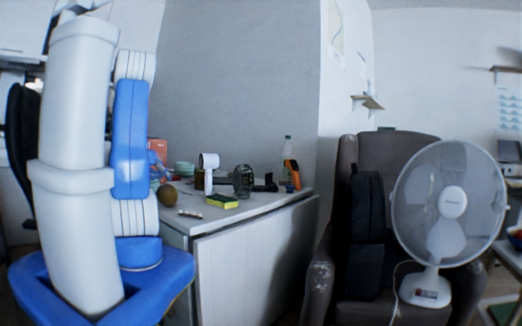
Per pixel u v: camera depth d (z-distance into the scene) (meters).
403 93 2.416
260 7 1.583
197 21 1.981
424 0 2.066
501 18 1.624
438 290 0.622
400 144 1.192
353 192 0.820
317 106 1.328
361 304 0.686
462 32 1.961
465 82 1.983
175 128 2.062
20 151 0.510
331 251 0.868
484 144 1.847
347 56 1.735
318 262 0.785
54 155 0.260
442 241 0.619
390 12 2.469
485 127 1.844
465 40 1.949
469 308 0.496
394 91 2.477
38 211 0.256
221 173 1.564
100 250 0.283
